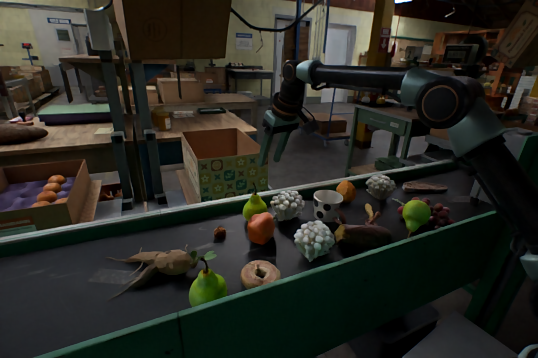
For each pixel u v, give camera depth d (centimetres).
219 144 145.7
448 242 69.7
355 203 97.8
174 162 150.7
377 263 59.4
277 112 60.2
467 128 32.3
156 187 143.3
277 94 62.8
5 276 61.1
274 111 60.7
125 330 39.6
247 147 134.5
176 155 149.7
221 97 348.4
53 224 88.9
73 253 68.6
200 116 187.9
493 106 350.3
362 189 108.4
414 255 64.9
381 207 95.9
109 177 298.4
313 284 52.7
